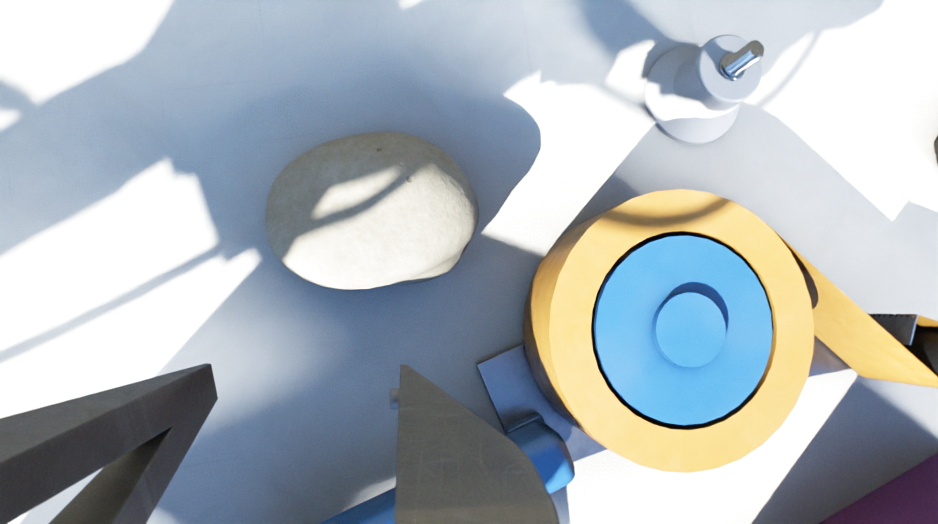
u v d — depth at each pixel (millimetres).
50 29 257
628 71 292
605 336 227
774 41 303
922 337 258
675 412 229
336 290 267
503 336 276
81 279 253
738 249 236
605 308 228
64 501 247
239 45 267
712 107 268
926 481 286
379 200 228
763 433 234
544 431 238
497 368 271
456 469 83
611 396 226
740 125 298
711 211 236
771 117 301
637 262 230
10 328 248
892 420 301
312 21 272
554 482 230
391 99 275
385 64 276
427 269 236
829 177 303
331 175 232
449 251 234
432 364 271
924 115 313
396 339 270
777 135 301
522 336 277
